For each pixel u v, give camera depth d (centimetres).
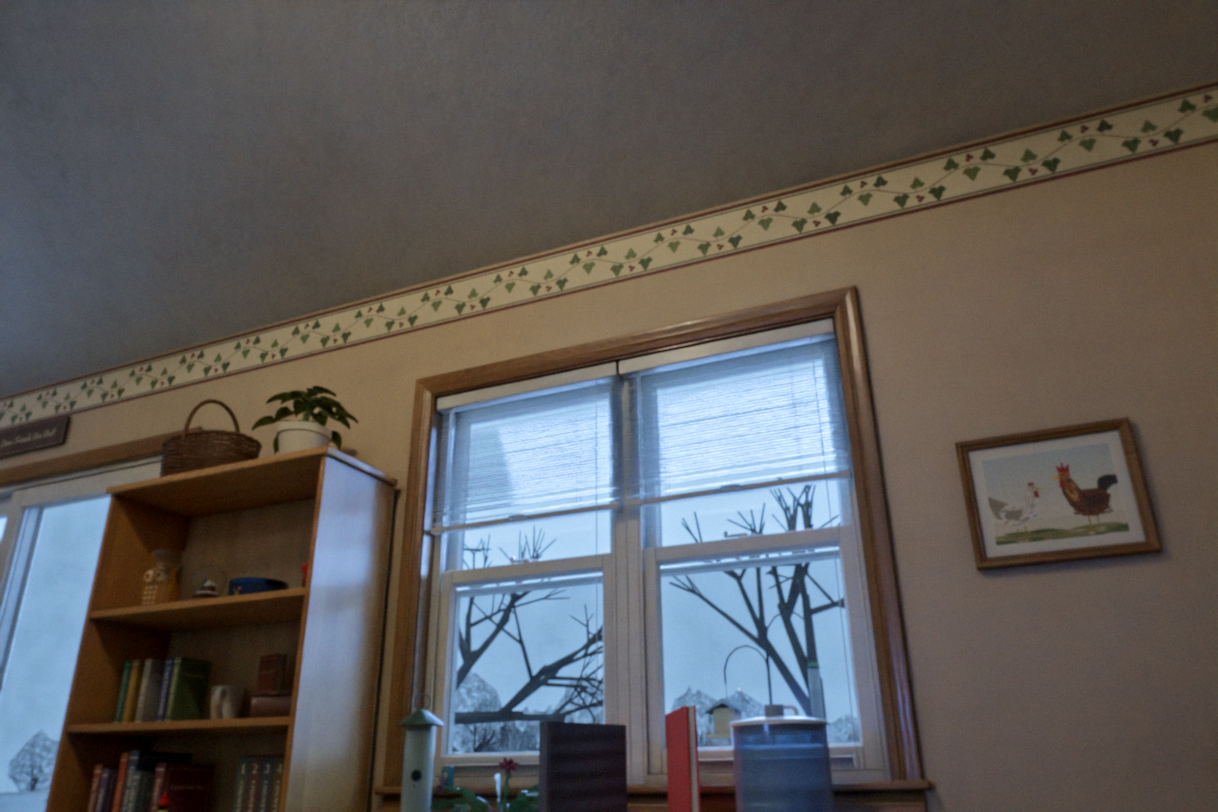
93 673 240.7
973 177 216.1
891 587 188.0
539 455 241.0
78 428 327.0
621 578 221.7
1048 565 178.6
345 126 239.4
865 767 184.7
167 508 269.9
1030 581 178.9
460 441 254.6
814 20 202.2
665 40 210.3
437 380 261.2
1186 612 165.9
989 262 206.7
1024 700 171.7
